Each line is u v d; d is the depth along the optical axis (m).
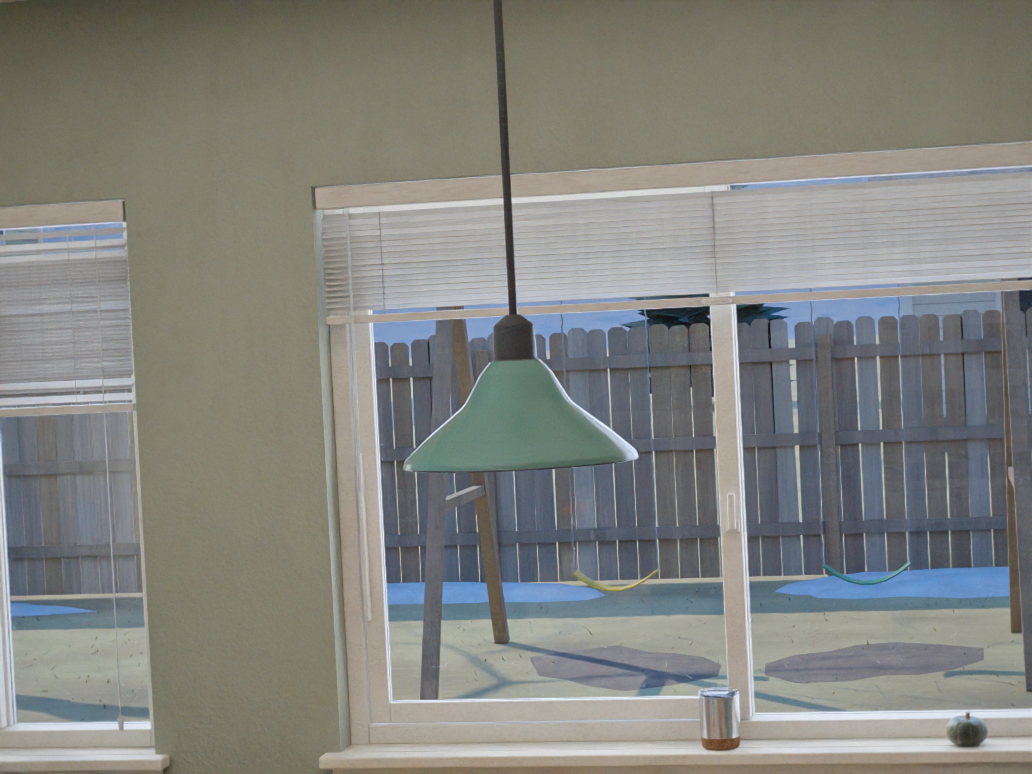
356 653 4.070
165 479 4.054
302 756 4.023
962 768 3.778
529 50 3.889
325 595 4.003
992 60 3.733
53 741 4.195
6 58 4.083
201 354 4.031
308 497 4.002
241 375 4.018
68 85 4.061
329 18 3.959
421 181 3.941
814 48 3.791
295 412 4.000
